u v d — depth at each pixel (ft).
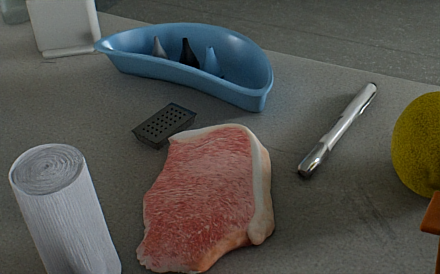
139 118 1.852
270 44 7.327
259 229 1.409
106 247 1.259
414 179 1.471
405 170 1.474
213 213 1.437
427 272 1.347
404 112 1.565
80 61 2.131
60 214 1.135
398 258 1.387
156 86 2.004
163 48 2.136
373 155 1.712
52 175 1.151
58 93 1.957
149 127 1.755
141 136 1.721
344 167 1.670
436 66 6.890
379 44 7.314
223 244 1.365
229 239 1.376
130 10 8.084
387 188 1.596
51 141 1.740
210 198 1.484
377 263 1.374
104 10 8.087
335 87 2.003
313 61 2.139
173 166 1.592
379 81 2.031
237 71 2.063
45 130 1.784
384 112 1.885
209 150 1.642
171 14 7.983
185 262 1.329
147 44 2.121
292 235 1.453
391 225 1.480
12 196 1.527
